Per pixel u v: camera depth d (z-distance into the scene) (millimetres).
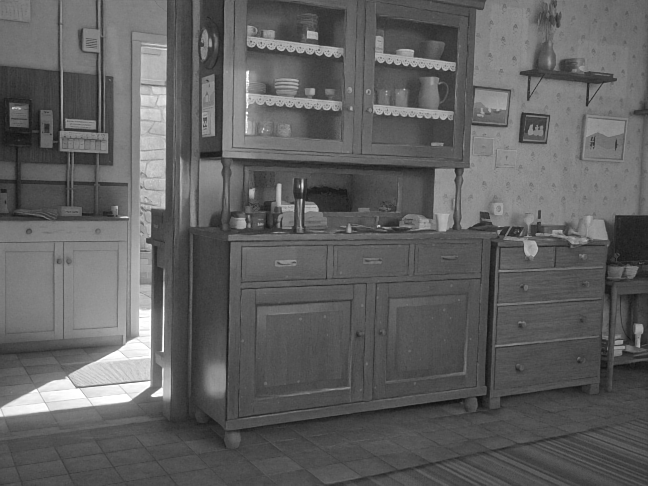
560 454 3195
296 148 3349
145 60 10832
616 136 4713
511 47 4284
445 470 2973
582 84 4569
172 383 3482
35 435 3267
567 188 4582
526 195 4431
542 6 4308
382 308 3445
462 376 3702
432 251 3549
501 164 4313
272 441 3270
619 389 4306
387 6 3512
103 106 5123
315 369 3305
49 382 4124
